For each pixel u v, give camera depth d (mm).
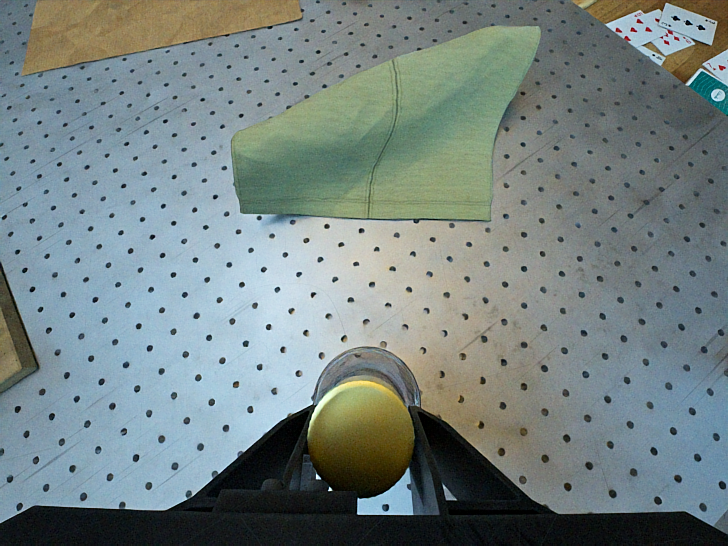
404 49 365
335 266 290
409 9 384
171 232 305
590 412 248
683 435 241
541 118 331
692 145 317
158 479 243
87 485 243
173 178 327
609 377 255
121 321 281
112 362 271
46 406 261
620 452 239
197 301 284
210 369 267
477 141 312
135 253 300
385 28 376
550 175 311
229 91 354
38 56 381
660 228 291
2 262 302
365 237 297
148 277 292
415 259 290
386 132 258
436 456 101
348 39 372
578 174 310
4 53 387
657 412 246
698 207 296
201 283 289
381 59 361
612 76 345
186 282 290
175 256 298
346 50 367
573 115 331
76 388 265
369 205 301
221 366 267
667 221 296
